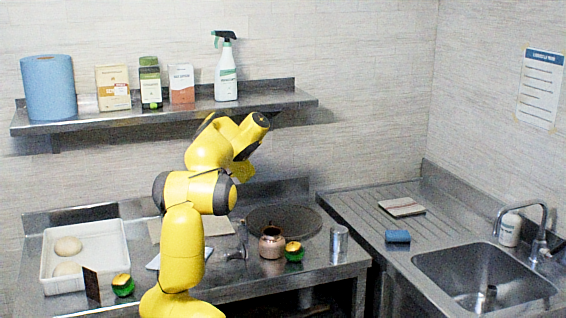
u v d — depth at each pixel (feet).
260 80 7.778
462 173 8.314
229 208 4.521
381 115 8.655
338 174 8.753
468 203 8.153
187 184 4.482
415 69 8.583
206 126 5.215
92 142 7.289
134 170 7.612
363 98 8.445
